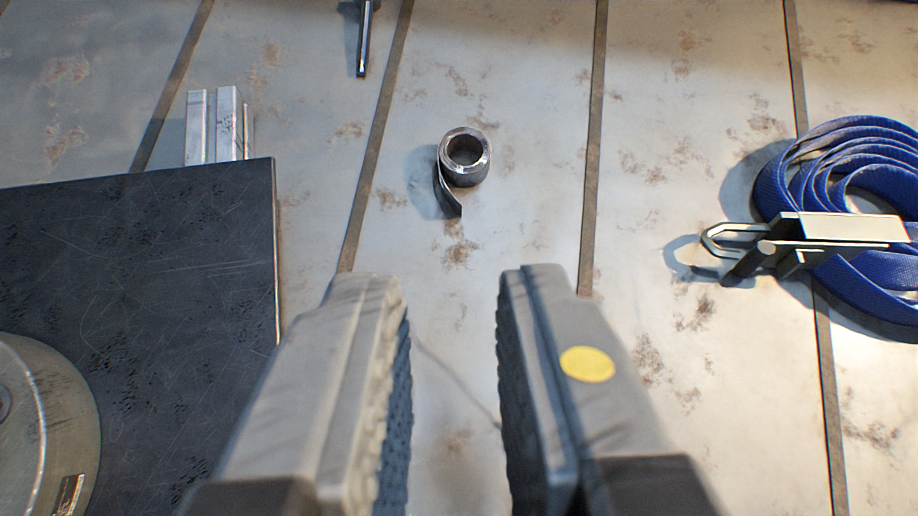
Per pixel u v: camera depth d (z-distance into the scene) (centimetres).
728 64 48.1
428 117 44.8
